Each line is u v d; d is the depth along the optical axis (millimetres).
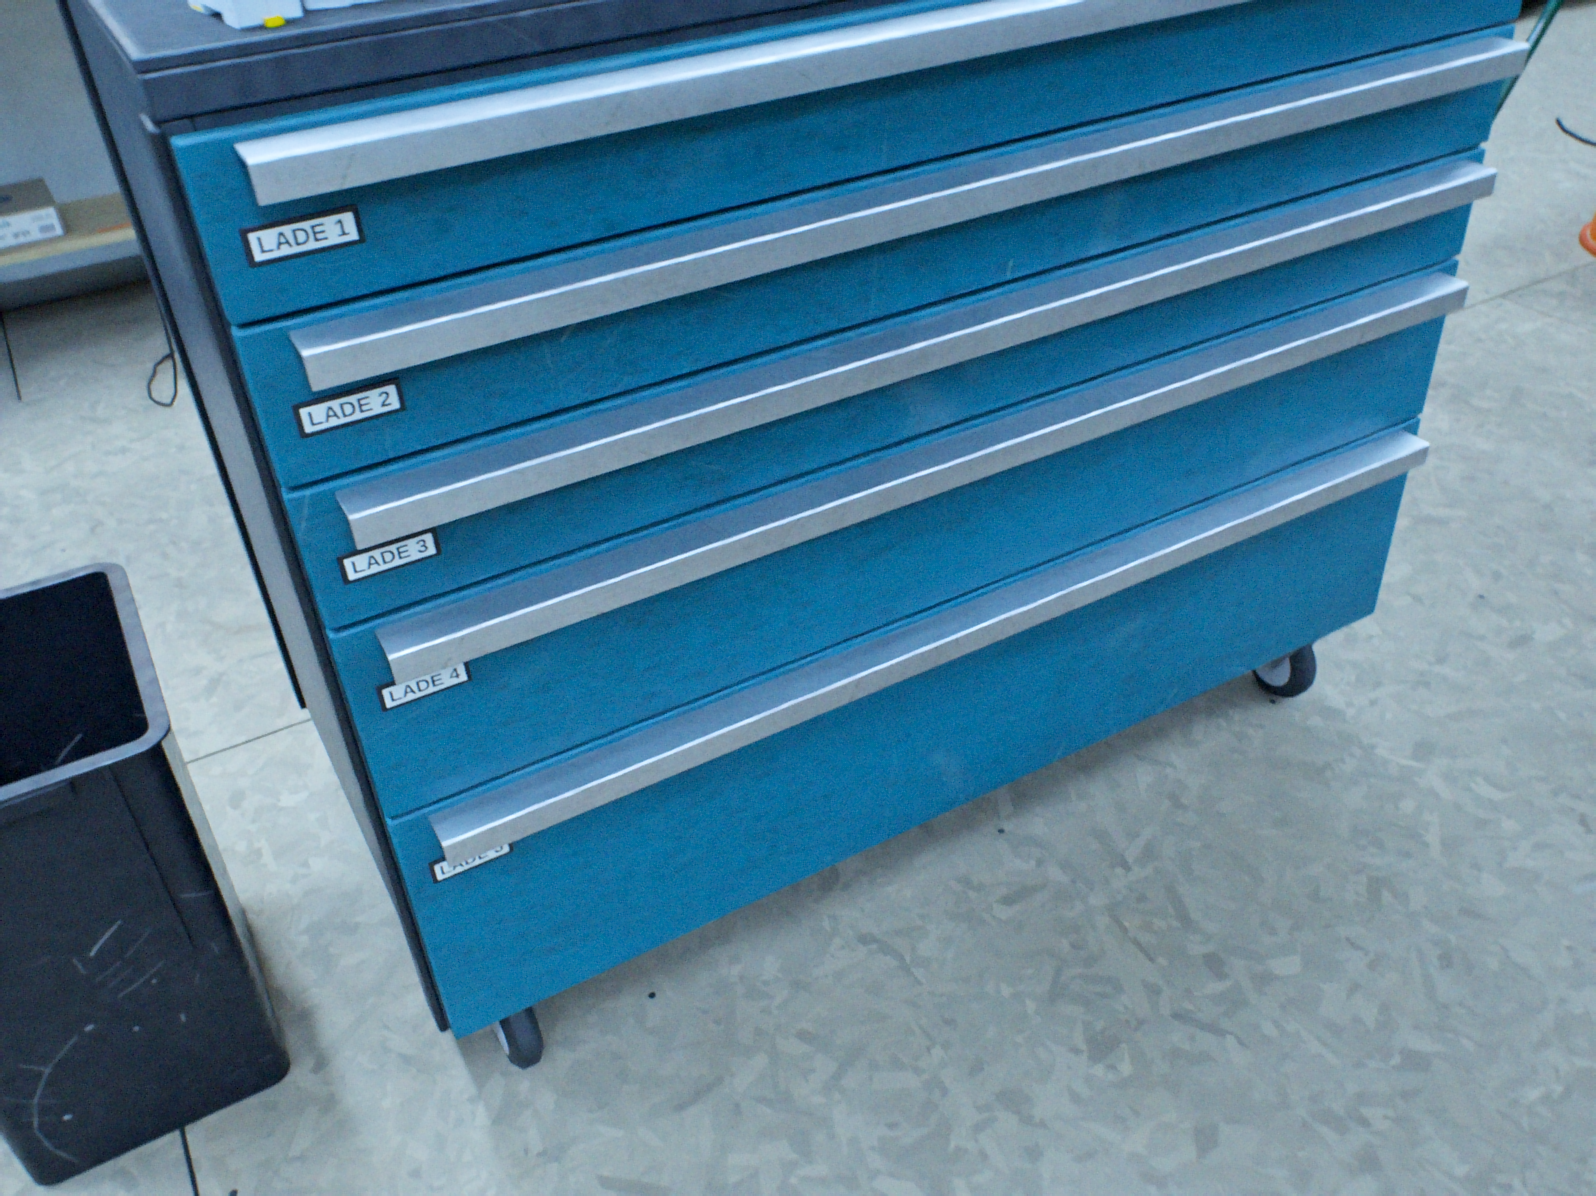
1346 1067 1203
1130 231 1053
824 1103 1199
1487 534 1879
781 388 915
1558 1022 1231
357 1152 1182
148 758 1007
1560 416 2139
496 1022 1177
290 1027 1294
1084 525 1196
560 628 961
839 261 929
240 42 697
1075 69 951
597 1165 1160
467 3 745
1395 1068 1200
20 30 2605
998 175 925
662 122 781
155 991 1116
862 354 948
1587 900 1344
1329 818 1452
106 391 2472
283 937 1386
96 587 1199
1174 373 1133
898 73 843
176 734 1661
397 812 968
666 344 892
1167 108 1013
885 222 892
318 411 794
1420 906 1348
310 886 1443
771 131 855
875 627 1125
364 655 891
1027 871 1411
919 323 986
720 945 1350
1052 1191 1121
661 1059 1245
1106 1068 1214
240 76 704
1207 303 1137
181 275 946
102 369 2552
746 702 1072
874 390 1001
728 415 903
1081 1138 1159
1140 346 1121
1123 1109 1180
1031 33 877
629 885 1126
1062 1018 1260
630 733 1044
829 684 1086
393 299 786
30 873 1004
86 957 1065
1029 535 1166
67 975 1065
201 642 1816
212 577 1946
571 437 868
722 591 1021
